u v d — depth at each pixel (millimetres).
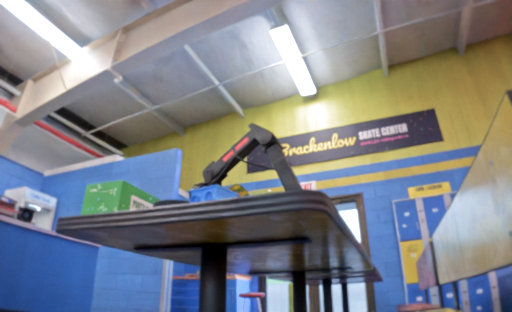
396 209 4283
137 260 3801
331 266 1511
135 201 873
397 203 4311
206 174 1208
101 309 3710
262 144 1144
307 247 965
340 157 5405
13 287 1994
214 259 876
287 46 4835
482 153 690
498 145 580
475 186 784
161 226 712
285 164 1080
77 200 4700
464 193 910
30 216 2345
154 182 4205
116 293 3722
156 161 4347
